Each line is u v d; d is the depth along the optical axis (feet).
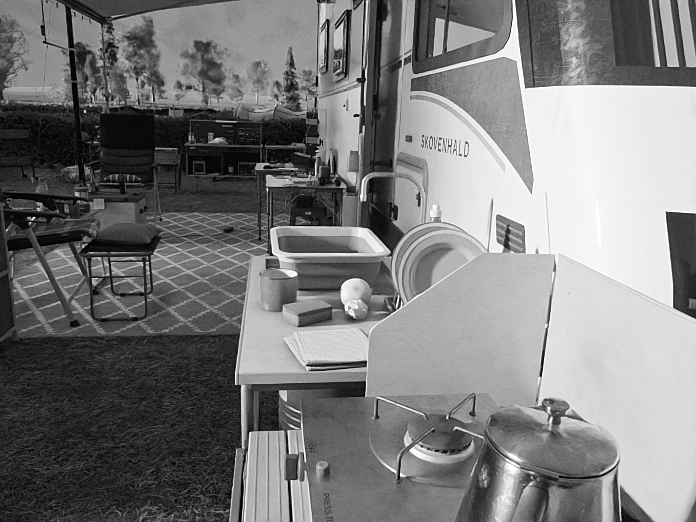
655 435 2.270
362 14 12.948
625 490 2.461
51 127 34.230
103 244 10.929
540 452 1.454
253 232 19.326
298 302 4.126
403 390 3.226
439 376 3.209
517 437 1.516
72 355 9.330
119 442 6.964
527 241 4.646
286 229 5.612
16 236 10.740
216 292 12.802
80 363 9.019
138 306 11.720
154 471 6.411
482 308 3.110
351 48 14.684
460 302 3.098
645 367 2.331
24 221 9.830
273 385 3.284
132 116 19.699
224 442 7.046
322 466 2.336
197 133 27.943
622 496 2.482
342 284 4.764
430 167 7.453
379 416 2.807
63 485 6.139
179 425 7.376
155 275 13.943
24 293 12.247
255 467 2.794
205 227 19.863
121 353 9.474
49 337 9.961
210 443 7.014
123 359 9.252
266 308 4.227
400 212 9.025
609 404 2.578
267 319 4.062
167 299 12.202
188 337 10.253
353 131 14.311
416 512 2.140
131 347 9.726
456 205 6.413
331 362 3.286
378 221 10.757
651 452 2.294
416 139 8.166
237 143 28.311
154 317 11.136
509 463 1.467
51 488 6.084
